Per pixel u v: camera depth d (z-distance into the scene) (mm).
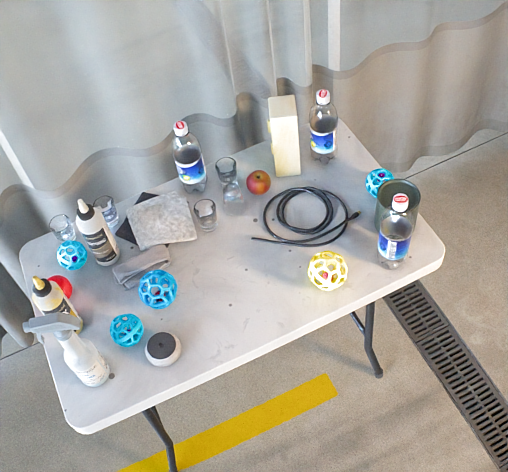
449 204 2386
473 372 1979
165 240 1473
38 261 1522
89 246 1428
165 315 1391
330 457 1876
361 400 1972
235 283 1420
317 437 1918
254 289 1405
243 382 2057
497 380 1950
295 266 1428
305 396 2004
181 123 1431
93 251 1440
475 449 1829
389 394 1972
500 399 1913
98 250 1431
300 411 1976
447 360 2016
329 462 1867
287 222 1504
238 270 1440
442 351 2037
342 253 1434
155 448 1955
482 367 1984
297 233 1482
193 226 1509
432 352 2059
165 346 1312
